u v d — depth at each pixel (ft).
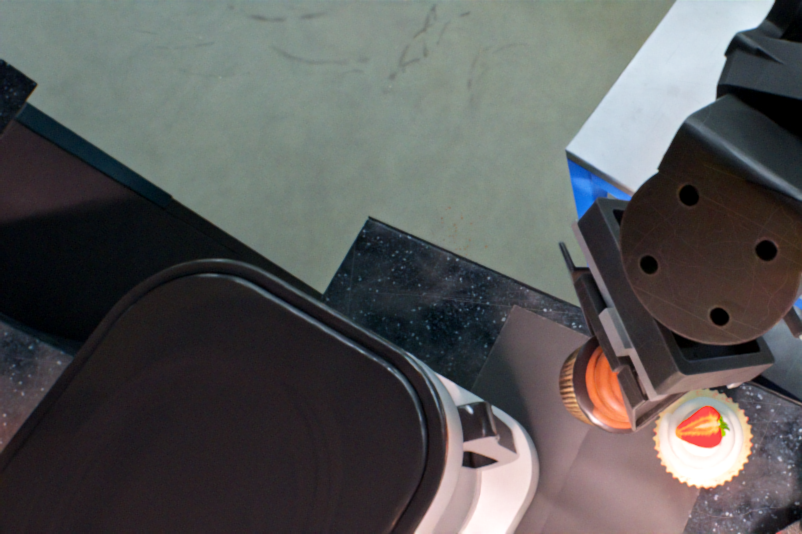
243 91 5.341
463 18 5.482
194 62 5.413
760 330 0.697
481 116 5.259
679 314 0.736
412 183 5.125
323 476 0.859
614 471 1.691
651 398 1.009
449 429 0.896
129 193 2.609
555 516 1.665
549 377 1.752
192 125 5.272
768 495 1.676
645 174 2.081
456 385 1.605
